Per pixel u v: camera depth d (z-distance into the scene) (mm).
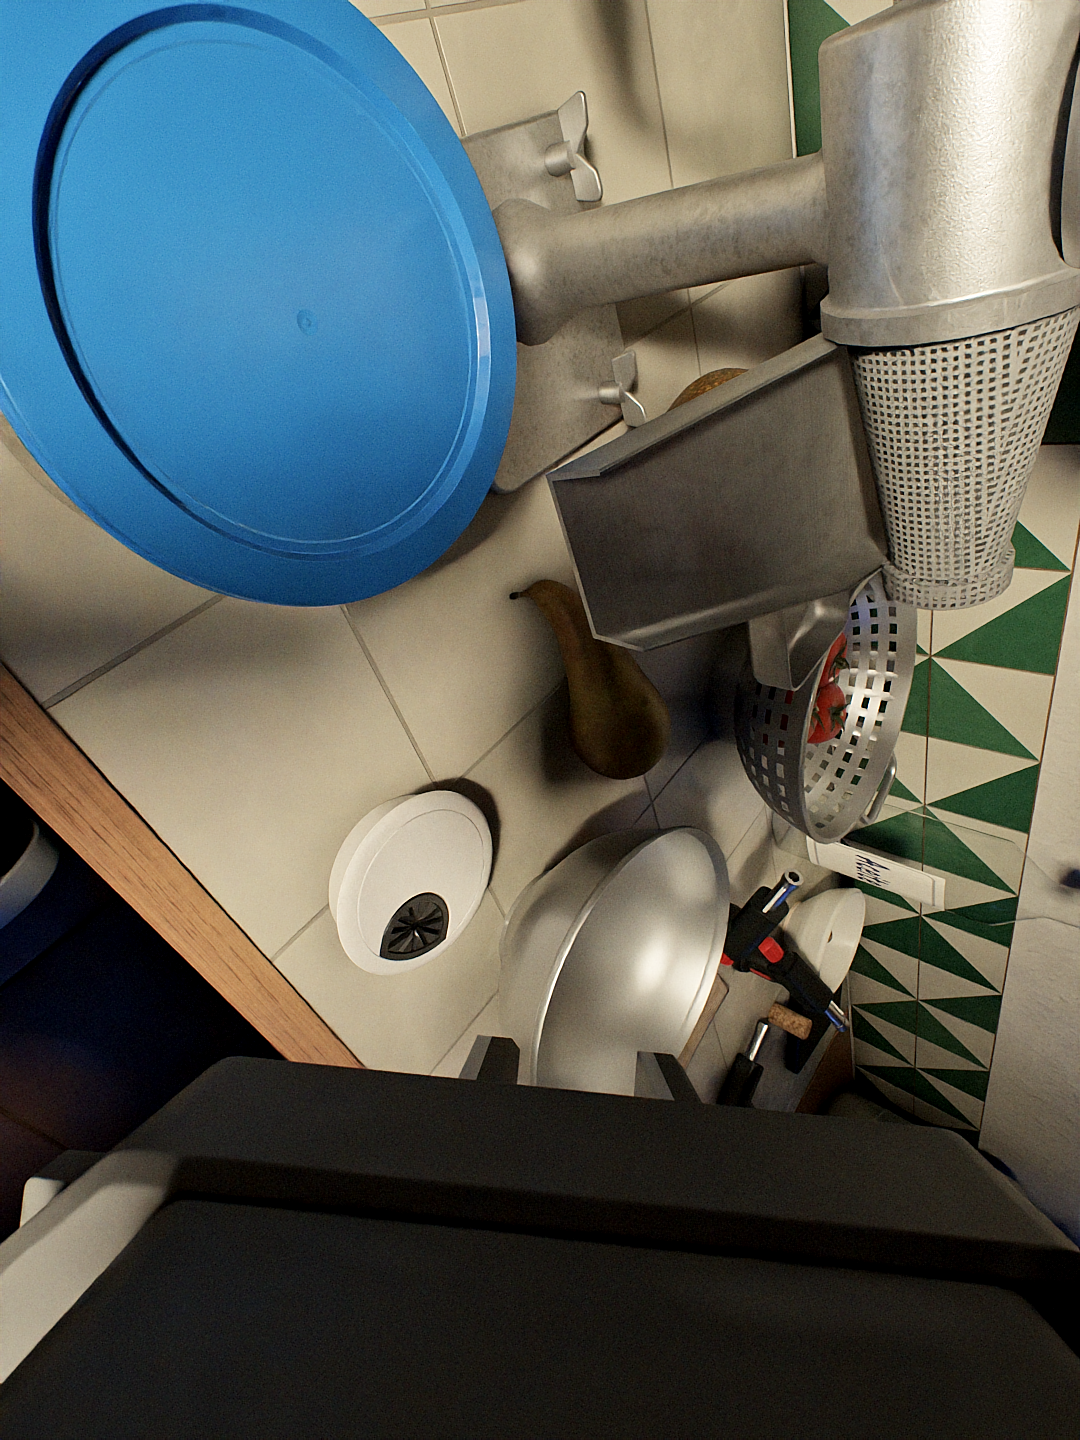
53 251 162
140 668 259
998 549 274
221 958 307
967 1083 1081
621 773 423
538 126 322
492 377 256
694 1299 59
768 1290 61
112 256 170
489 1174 69
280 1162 68
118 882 269
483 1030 457
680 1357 53
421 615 348
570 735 433
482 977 444
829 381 274
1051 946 816
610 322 385
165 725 270
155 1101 1252
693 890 493
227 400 196
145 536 185
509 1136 77
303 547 222
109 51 161
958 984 950
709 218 258
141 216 173
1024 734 664
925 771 765
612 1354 53
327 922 347
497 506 368
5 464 218
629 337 413
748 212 249
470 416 258
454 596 360
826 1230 66
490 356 253
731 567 284
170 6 164
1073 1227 1164
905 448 260
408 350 234
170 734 272
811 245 241
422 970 403
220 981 309
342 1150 71
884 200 204
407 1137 75
